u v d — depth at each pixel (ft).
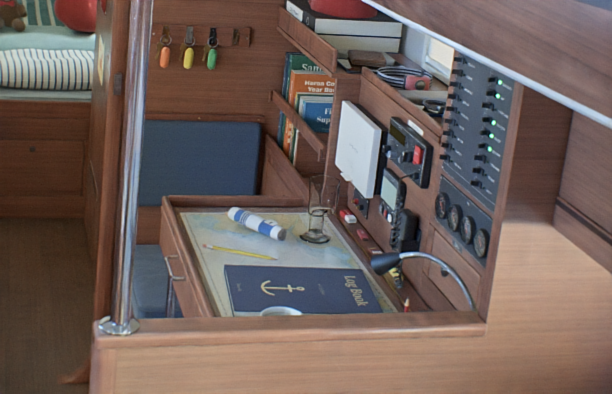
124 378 4.800
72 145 14.796
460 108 6.813
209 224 8.250
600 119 2.164
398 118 7.828
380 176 8.092
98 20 13.970
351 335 4.997
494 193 6.307
